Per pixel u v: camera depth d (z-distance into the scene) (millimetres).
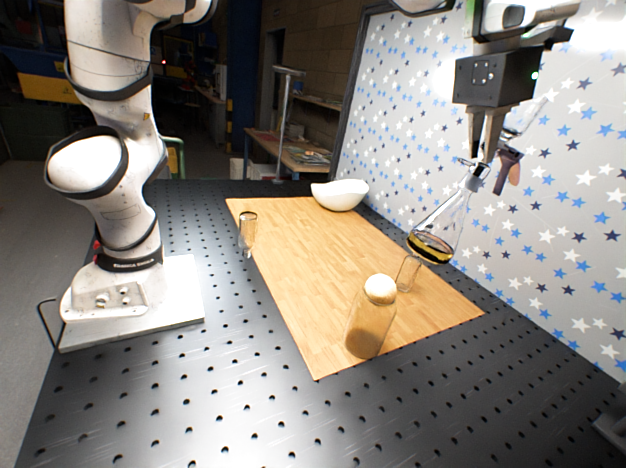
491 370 678
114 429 443
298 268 914
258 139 2829
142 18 412
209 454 436
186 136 5928
